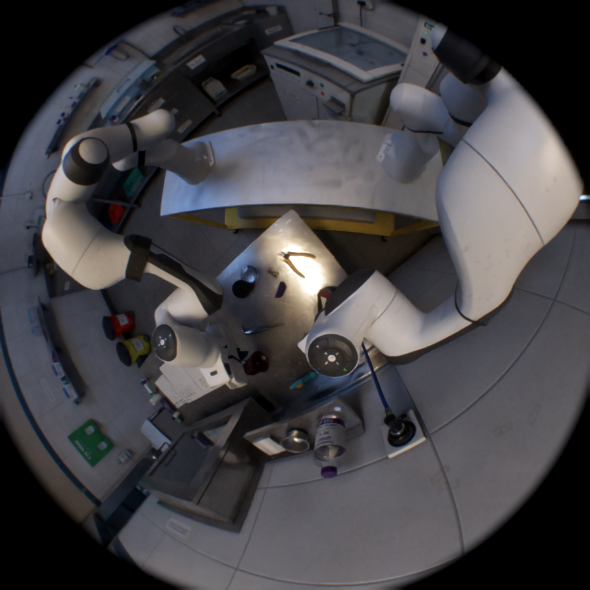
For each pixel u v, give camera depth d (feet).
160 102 2.425
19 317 1.774
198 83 3.417
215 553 0.420
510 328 0.820
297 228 2.063
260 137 1.945
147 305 6.262
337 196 1.976
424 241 4.288
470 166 0.226
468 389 0.853
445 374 1.143
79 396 2.946
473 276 0.369
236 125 4.403
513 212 0.177
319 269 2.114
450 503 0.292
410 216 1.934
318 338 0.826
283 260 2.126
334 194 1.977
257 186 2.097
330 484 0.954
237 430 1.799
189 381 2.771
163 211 2.373
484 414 0.600
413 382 1.363
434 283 2.399
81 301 5.205
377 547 0.273
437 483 0.476
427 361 1.428
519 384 0.490
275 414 2.443
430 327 0.701
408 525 0.327
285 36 1.757
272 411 2.622
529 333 0.610
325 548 0.399
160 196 5.297
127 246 0.792
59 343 3.444
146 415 5.280
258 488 1.232
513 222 0.188
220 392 2.739
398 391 1.412
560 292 0.386
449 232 0.370
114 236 0.766
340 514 0.648
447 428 0.758
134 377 5.920
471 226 0.292
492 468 0.272
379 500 0.616
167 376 2.869
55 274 3.704
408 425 0.932
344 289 0.917
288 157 1.960
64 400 2.581
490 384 0.713
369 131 1.703
